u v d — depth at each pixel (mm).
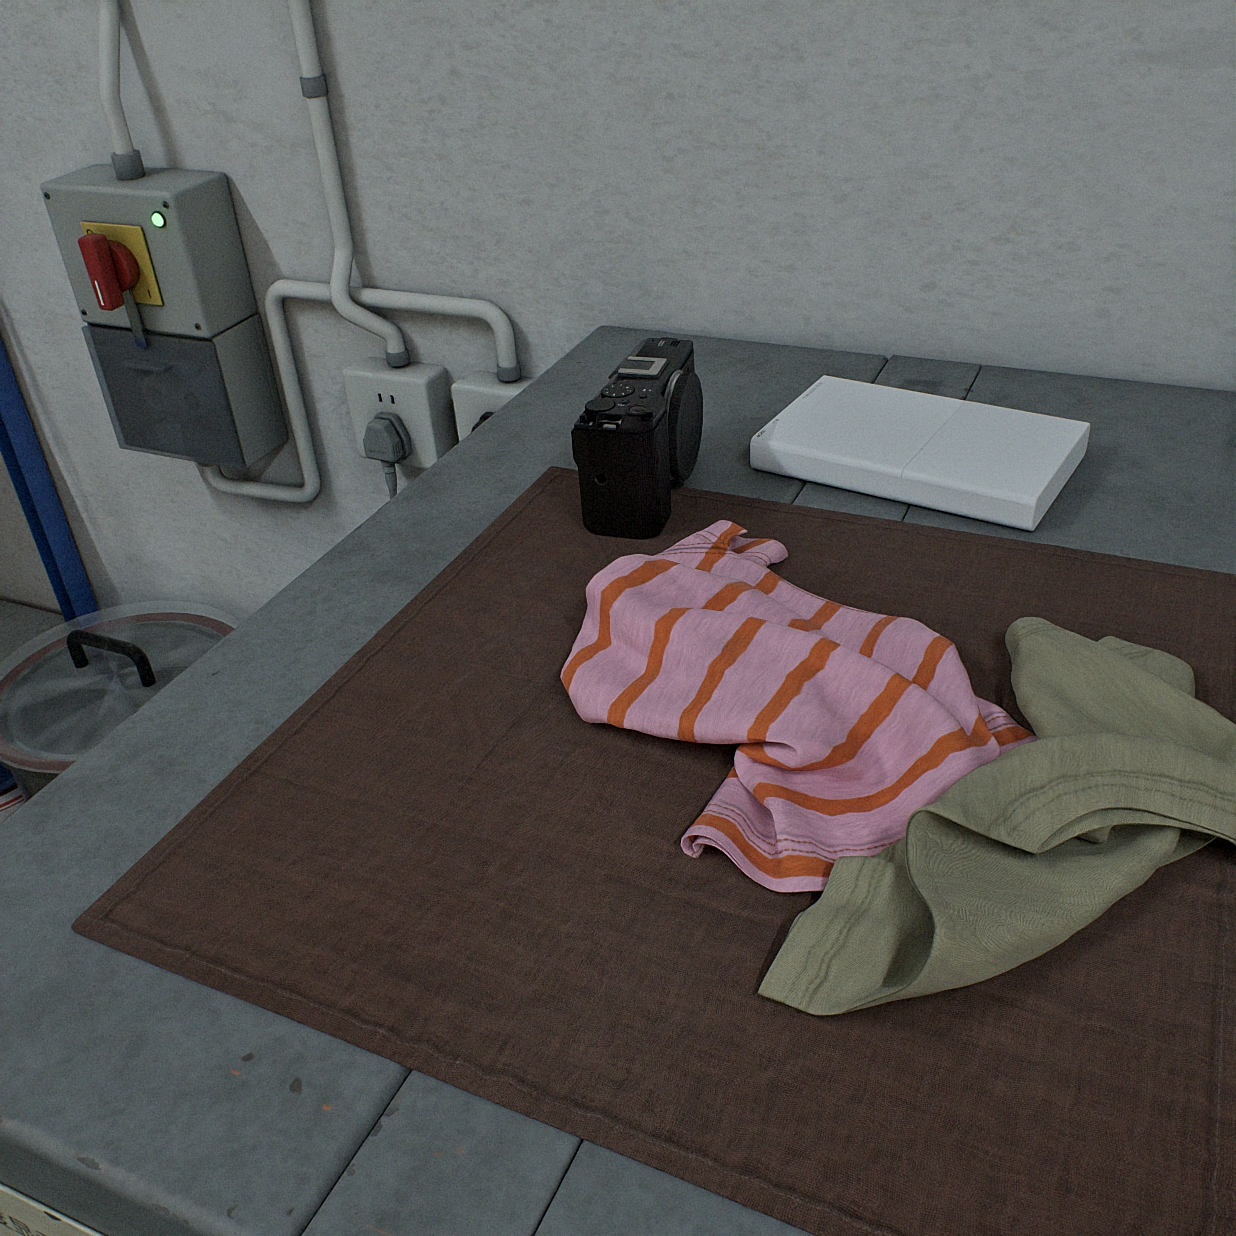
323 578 658
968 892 417
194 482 1272
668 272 917
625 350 900
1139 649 539
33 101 1087
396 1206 360
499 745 531
